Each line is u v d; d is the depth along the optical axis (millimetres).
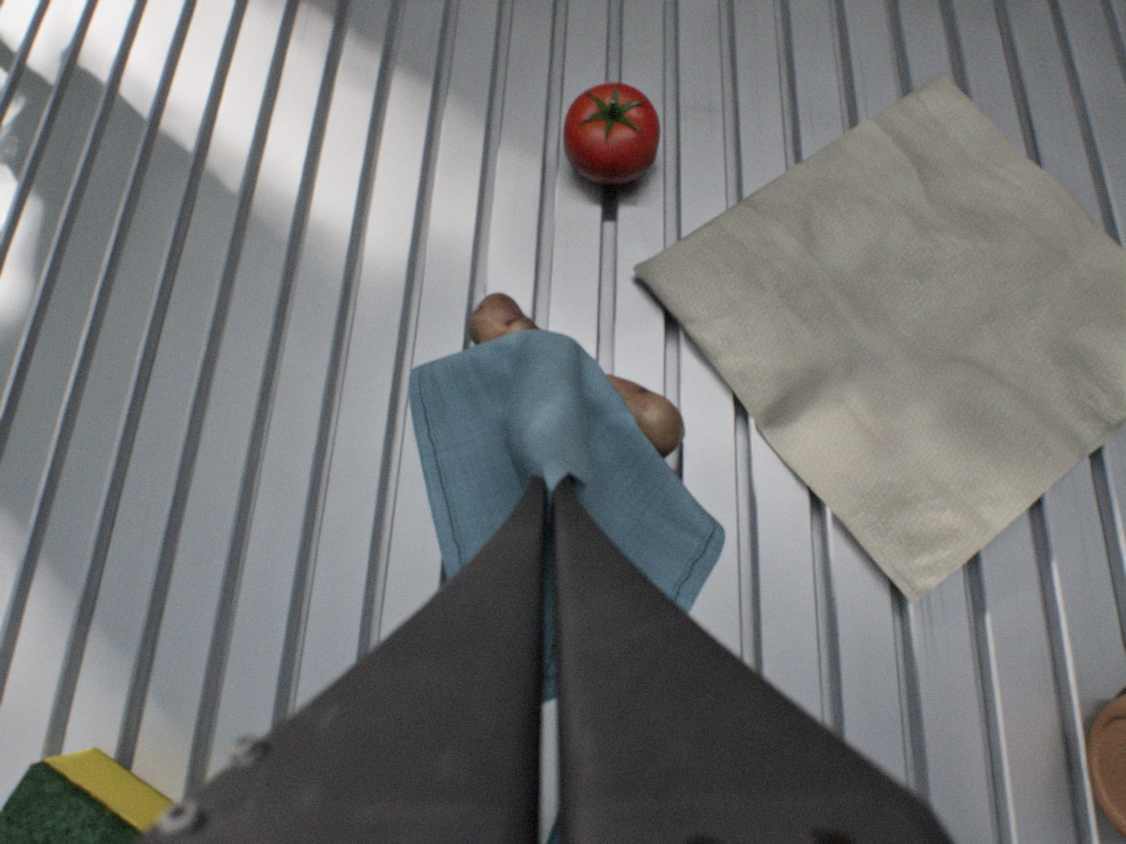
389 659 83
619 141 360
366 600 332
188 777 308
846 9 440
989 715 315
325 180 407
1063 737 315
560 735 74
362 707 74
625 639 89
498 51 447
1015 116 411
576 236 391
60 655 326
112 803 279
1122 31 431
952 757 303
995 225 375
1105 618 319
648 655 85
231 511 346
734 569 331
